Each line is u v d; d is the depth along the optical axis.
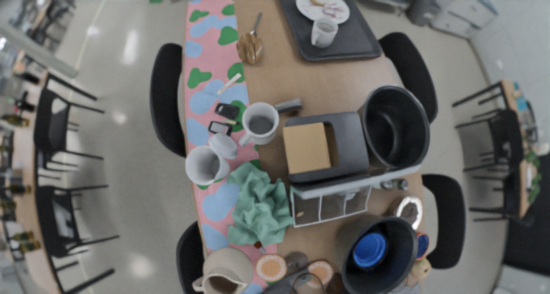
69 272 1.067
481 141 1.350
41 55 0.746
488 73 1.397
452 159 1.315
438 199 0.625
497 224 1.198
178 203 1.249
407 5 1.321
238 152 0.564
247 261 0.442
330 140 0.464
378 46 0.606
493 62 1.228
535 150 0.535
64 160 1.266
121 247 1.178
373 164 0.501
